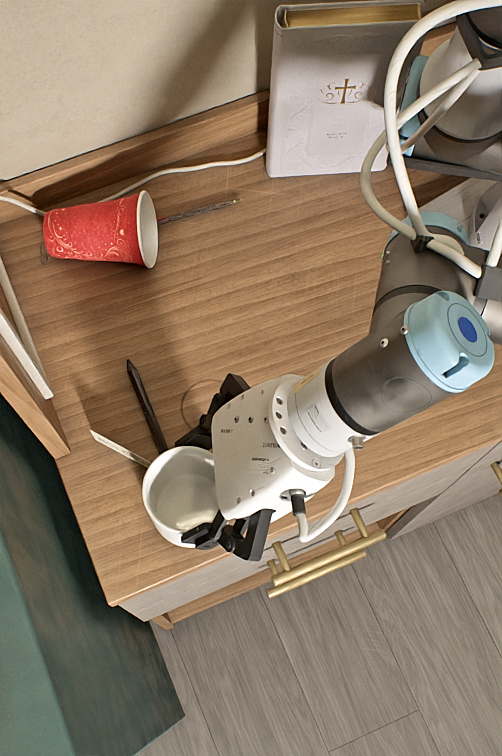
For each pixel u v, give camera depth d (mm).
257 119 896
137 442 805
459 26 551
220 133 892
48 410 741
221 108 867
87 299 853
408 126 699
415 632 1507
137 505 785
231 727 1456
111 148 851
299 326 844
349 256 869
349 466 593
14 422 798
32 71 725
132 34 733
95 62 745
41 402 707
